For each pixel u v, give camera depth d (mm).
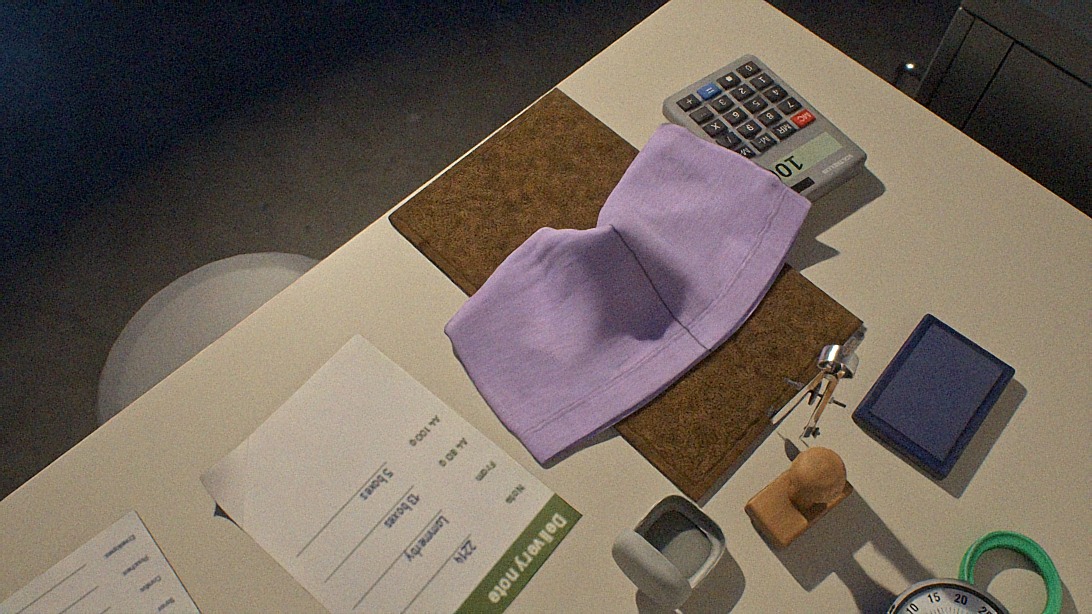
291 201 1604
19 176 1624
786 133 718
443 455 607
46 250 1550
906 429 607
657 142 714
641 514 590
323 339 648
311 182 1624
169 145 1661
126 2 1834
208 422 617
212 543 578
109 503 589
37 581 560
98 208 1593
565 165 720
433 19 1820
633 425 615
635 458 608
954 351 635
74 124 1682
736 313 653
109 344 1466
